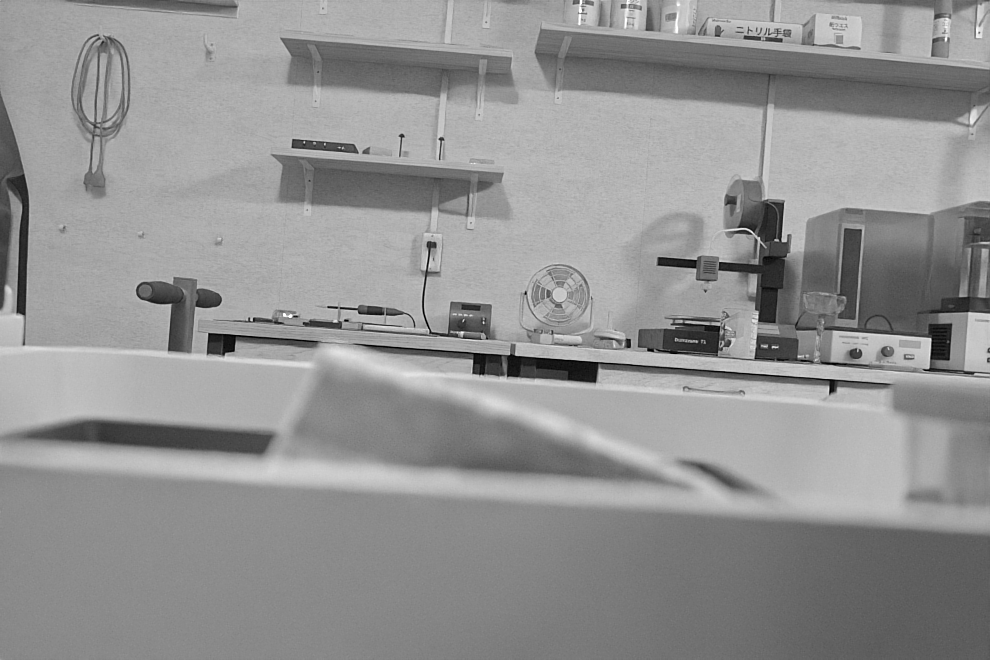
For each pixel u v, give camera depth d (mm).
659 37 2108
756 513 124
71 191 2259
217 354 1746
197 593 122
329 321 1799
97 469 121
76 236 2259
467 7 2293
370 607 123
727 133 2315
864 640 125
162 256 2266
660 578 124
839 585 125
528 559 123
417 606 123
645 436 421
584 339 2302
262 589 122
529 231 2297
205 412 414
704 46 2133
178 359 415
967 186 2336
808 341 2120
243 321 1756
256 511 122
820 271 2322
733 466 422
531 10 2298
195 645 123
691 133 2312
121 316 2263
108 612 122
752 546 124
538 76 2299
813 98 2322
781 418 424
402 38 2287
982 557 125
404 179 2287
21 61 2255
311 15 2279
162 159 2266
